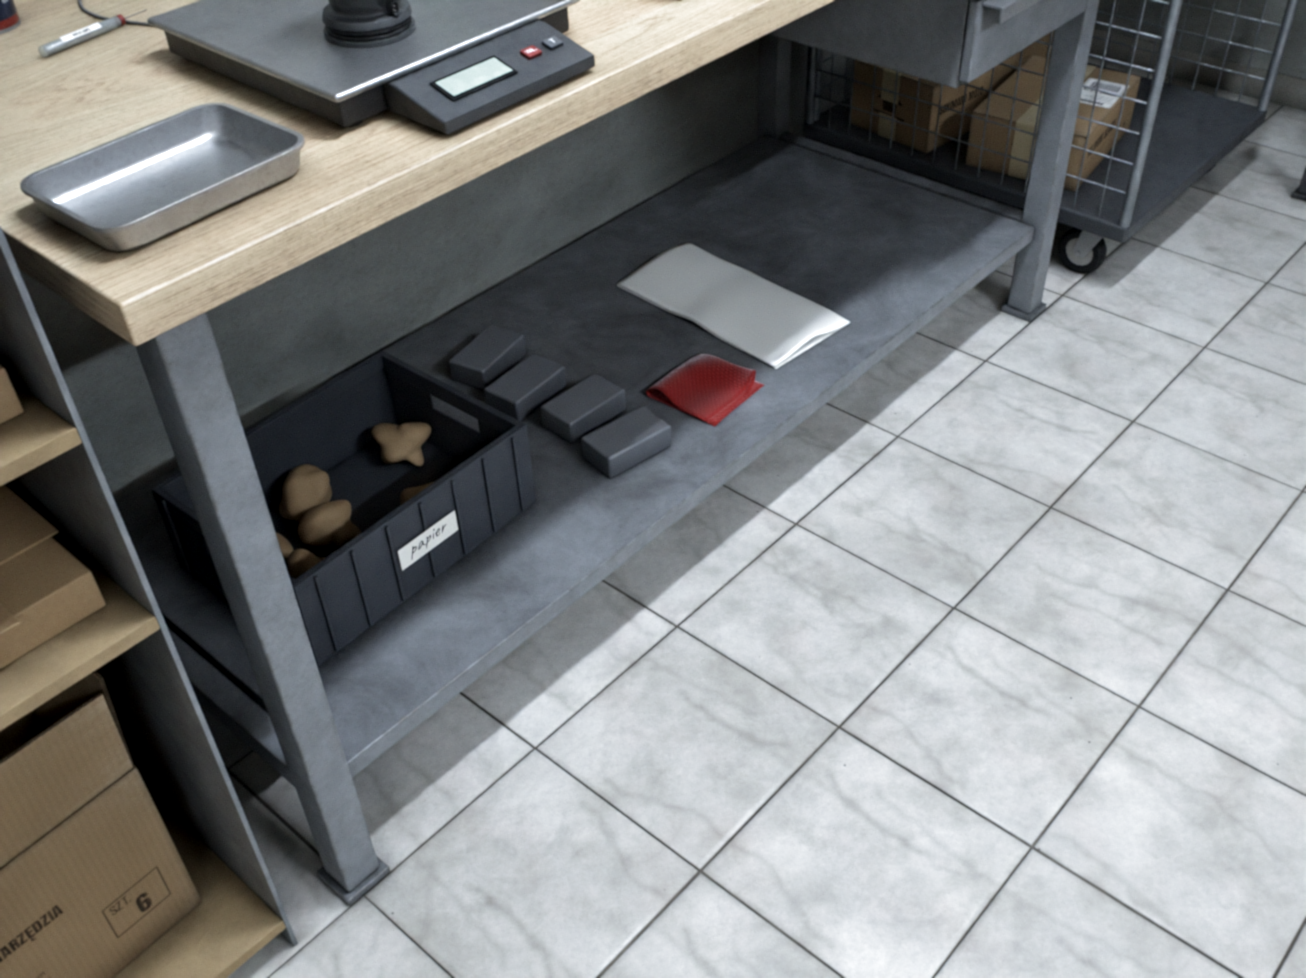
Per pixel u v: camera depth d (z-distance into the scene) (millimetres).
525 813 1684
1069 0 2072
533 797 1703
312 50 1235
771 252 2370
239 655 1643
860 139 2792
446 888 1602
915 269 2309
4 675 1120
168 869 1459
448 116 1170
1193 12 3268
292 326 2084
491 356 2070
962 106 2738
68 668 1124
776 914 1561
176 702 1294
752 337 2148
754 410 2004
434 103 1179
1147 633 1891
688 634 1920
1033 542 2046
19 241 1059
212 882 1551
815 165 2630
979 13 1864
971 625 1914
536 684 1852
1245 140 3093
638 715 1803
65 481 1137
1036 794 1682
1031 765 1717
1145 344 2455
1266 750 1724
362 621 1645
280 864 1636
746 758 1740
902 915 1555
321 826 1507
